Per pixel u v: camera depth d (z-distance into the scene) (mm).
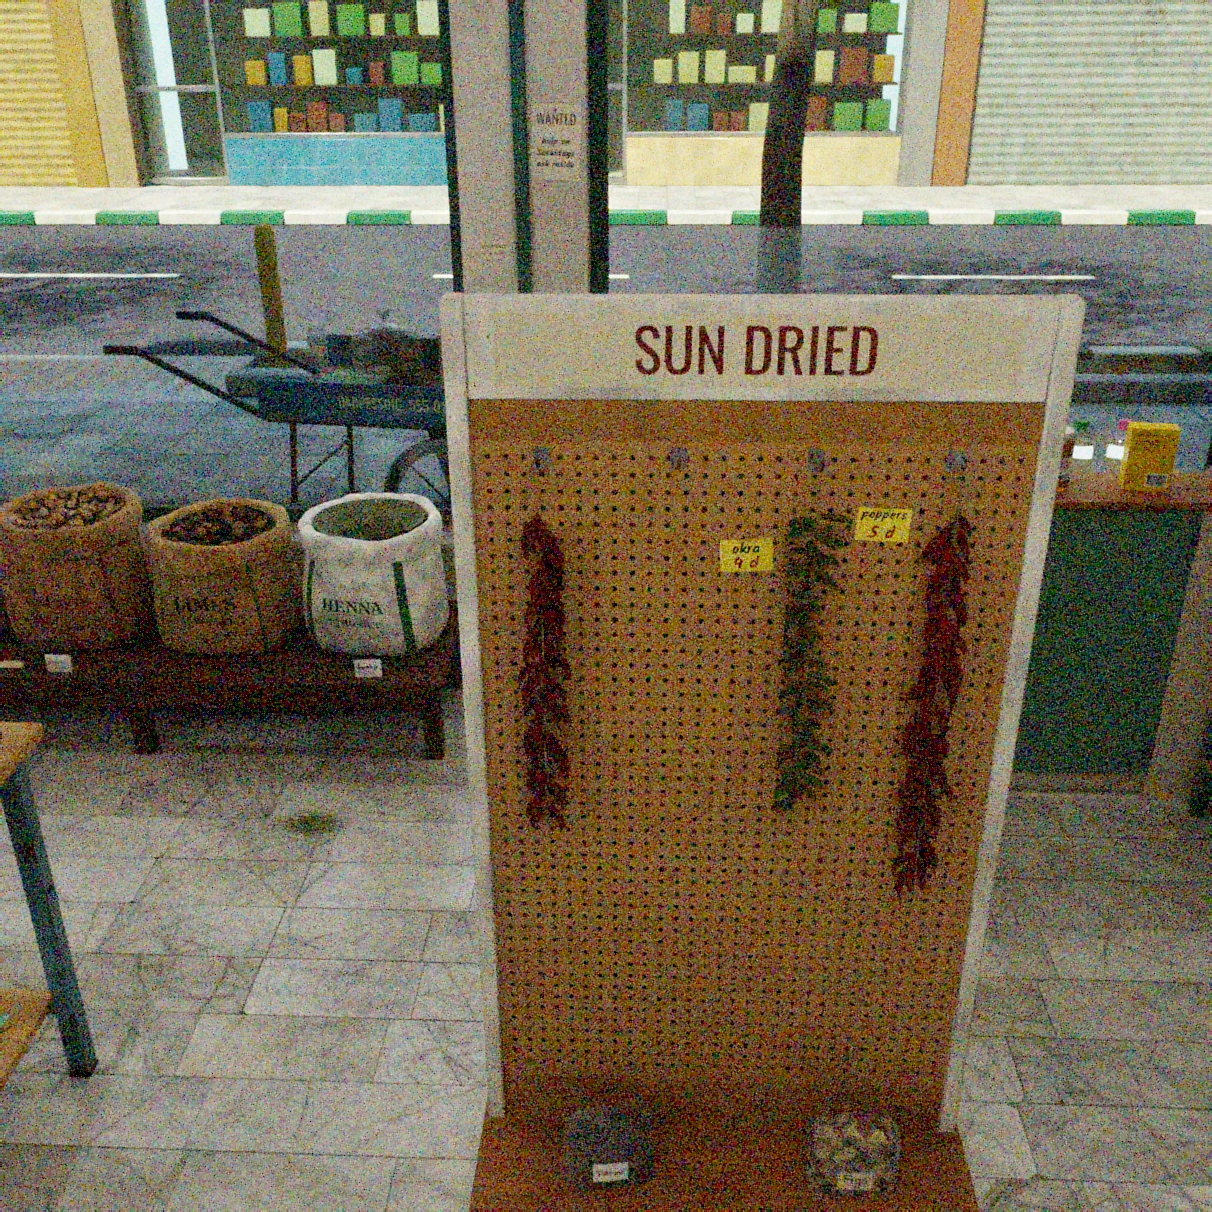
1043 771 3427
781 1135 2291
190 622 3572
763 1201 2167
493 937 2146
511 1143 2280
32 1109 2512
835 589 1796
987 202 12963
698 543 1827
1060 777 3466
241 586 3526
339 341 5344
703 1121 2321
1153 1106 2497
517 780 2020
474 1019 2723
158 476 5798
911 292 9175
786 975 2166
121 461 5988
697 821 2037
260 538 3520
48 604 3555
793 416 1740
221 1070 2599
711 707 1944
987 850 2021
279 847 3276
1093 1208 2291
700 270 9950
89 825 3369
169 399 6887
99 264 10357
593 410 1749
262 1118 2488
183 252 10808
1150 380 6663
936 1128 2303
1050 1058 2612
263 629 3601
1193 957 2880
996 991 2786
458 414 1749
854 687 1917
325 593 3524
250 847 3277
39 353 7804
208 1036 2685
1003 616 1854
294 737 3759
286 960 2894
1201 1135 2434
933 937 2116
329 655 3647
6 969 2873
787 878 2077
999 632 1866
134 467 5911
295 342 7502
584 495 1804
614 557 1843
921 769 1975
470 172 3433
